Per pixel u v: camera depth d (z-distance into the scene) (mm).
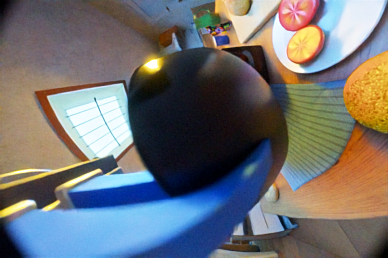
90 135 416
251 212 352
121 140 1024
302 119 62
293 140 84
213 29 205
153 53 1465
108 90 603
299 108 67
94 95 401
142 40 948
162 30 1080
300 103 63
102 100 654
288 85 84
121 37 450
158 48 1640
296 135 76
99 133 601
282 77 94
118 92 877
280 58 69
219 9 146
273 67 110
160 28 976
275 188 95
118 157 557
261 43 104
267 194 109
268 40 77
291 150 85
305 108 53
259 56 127
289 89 84
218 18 200
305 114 54
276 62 93
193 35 1396
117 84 669
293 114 85
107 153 613
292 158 77
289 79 76
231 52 146
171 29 1123
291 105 88
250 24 78
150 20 607
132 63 891
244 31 116
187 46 1611
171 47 1497
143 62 1184
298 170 52
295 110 78
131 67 892
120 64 640
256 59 134
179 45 1378
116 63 561
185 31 1330
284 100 108
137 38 791
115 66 560
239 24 111
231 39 258
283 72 86
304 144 53
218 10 158
